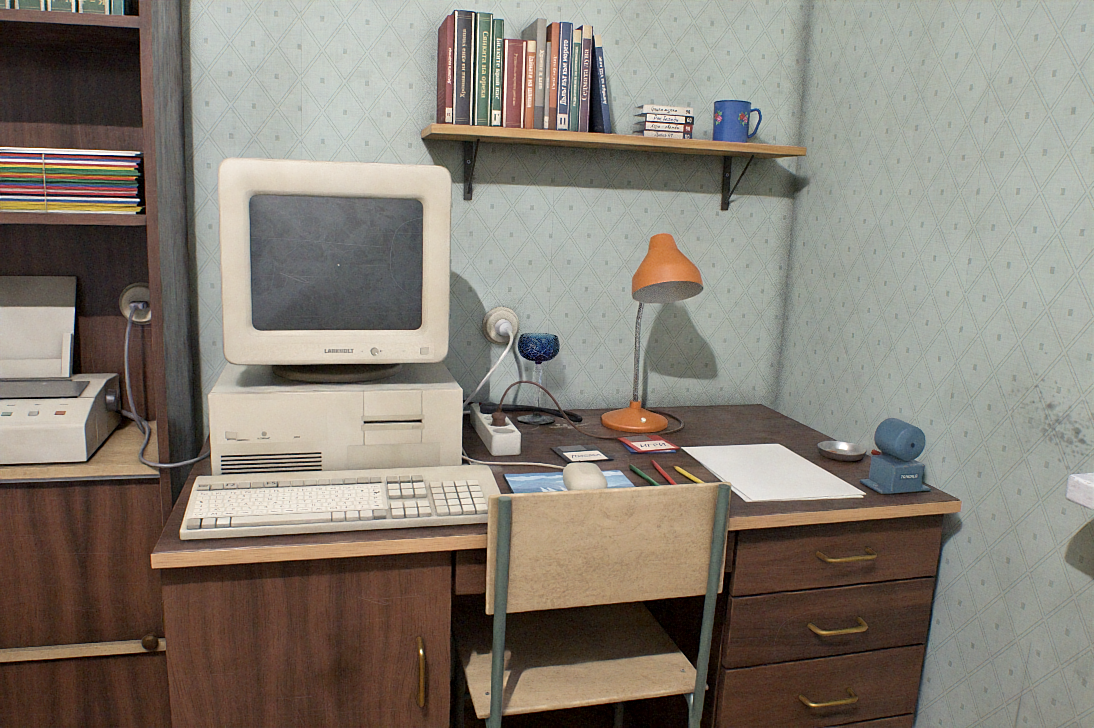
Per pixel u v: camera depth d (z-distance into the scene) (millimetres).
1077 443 1207
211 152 1621
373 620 1182
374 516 1154
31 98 1500
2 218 1281
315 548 1109
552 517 1173
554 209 1817
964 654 1432
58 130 1522
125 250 1591
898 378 1602
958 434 1447
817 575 1364
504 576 1158
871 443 1685
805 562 1353
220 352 1698
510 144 1766
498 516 1140
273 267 1269
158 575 1463
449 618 1212
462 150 1743
